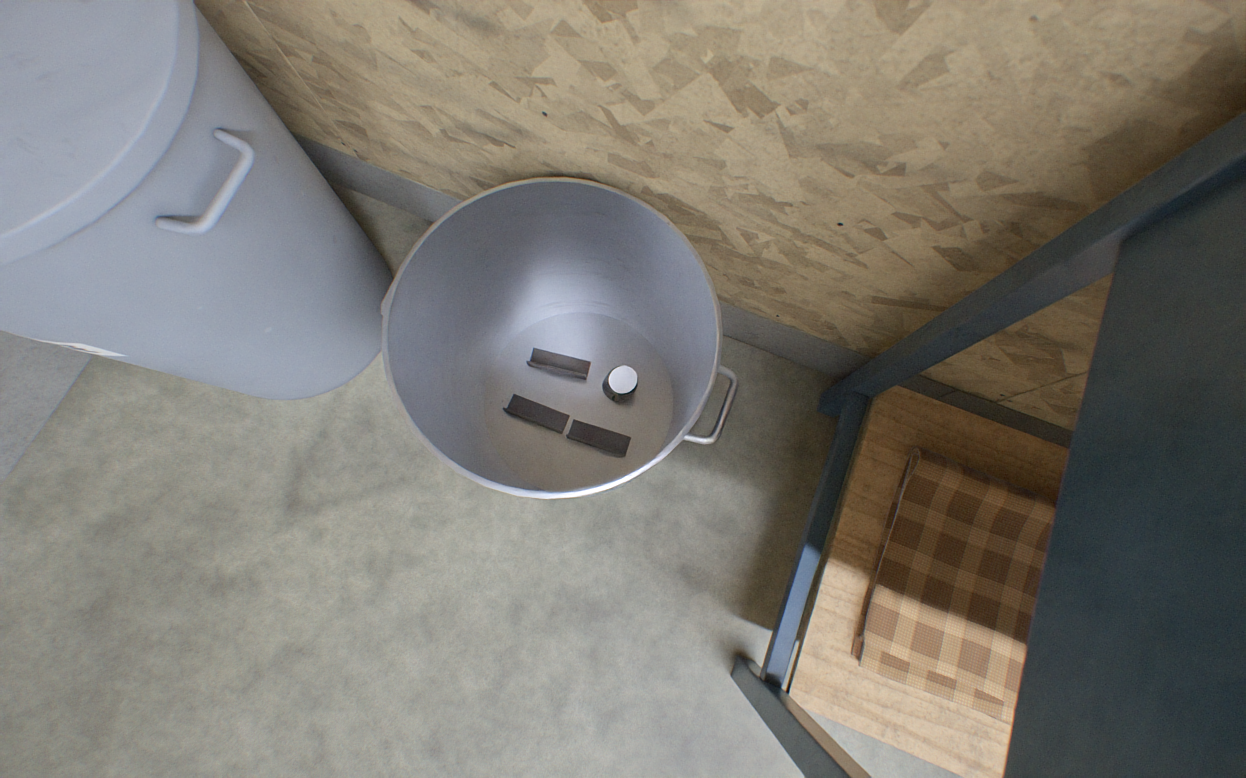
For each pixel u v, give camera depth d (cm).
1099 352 45.4
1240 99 43.7
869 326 92.6
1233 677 28.7
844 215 69.6
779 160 65.0
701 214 80.4
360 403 111.2
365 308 102.0
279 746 98.6
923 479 90.5
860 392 97.9
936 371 98.9
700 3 50.9
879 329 92.4
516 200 79.3
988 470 94.8
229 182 59.8
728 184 72.1
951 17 44.7
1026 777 37.5
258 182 69.4
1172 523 34.3
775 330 106.9
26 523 103.9
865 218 68.8
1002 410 103.9
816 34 49.6
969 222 63.5
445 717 100.7
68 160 51.7
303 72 85.7
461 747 99.9
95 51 53.6
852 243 74.1
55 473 105.8
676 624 105.9
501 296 99.6
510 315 107.1
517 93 71.2
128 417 108.5
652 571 107.6
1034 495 90.5
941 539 89.9
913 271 75.1
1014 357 85.9
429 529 107.0
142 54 54.2
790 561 109.4
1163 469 36.2
